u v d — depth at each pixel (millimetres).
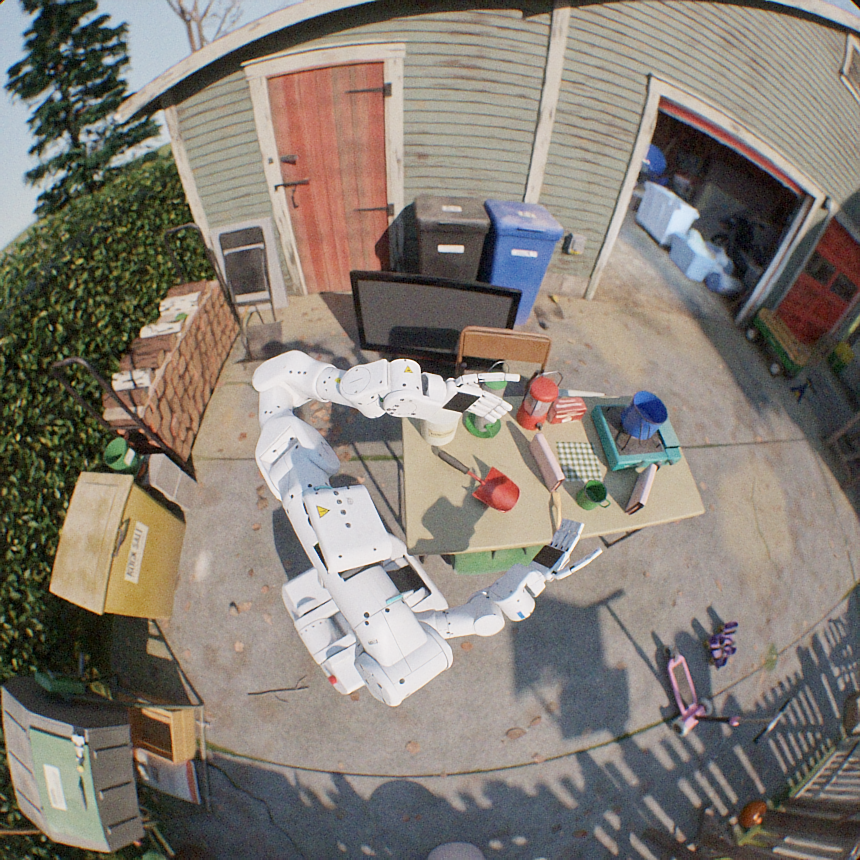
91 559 951
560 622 1470
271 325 2433
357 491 496
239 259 2329
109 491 1139
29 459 897
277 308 2786
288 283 2766
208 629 1362
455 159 1928
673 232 3879
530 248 2011
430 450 1183
